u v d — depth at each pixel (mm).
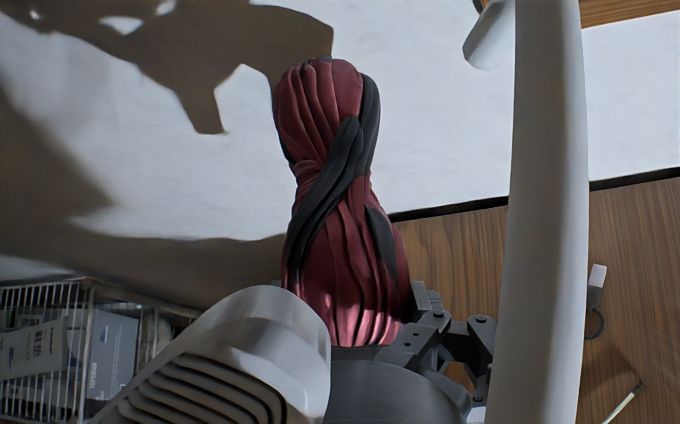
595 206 617
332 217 270
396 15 360
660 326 548
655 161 592
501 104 470
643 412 522
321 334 109
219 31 361
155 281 997
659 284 564
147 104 437
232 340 94
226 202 642
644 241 585
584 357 561
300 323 104
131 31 351
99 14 332
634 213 600
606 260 591
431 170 585
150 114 451
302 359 98
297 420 99
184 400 94
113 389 954
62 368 852
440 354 250
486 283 623
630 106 482
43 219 676
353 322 262
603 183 642
